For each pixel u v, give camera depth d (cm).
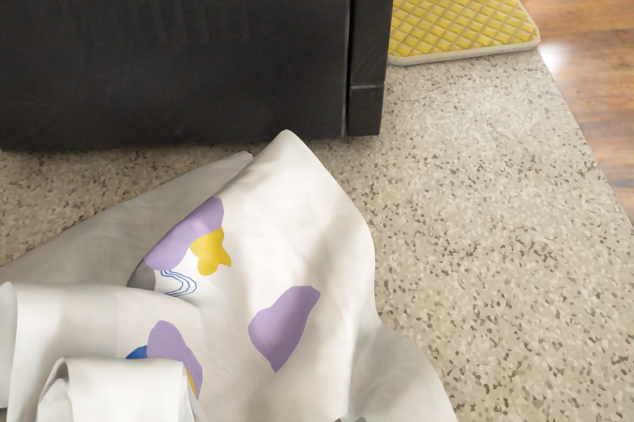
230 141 46.5
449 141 49.1
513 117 51.1
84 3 38.0
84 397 25.1
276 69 42.2
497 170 46.7
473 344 36.5
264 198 33.8
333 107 44.9
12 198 44.6
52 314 28.0
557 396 34.4
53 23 38.9
